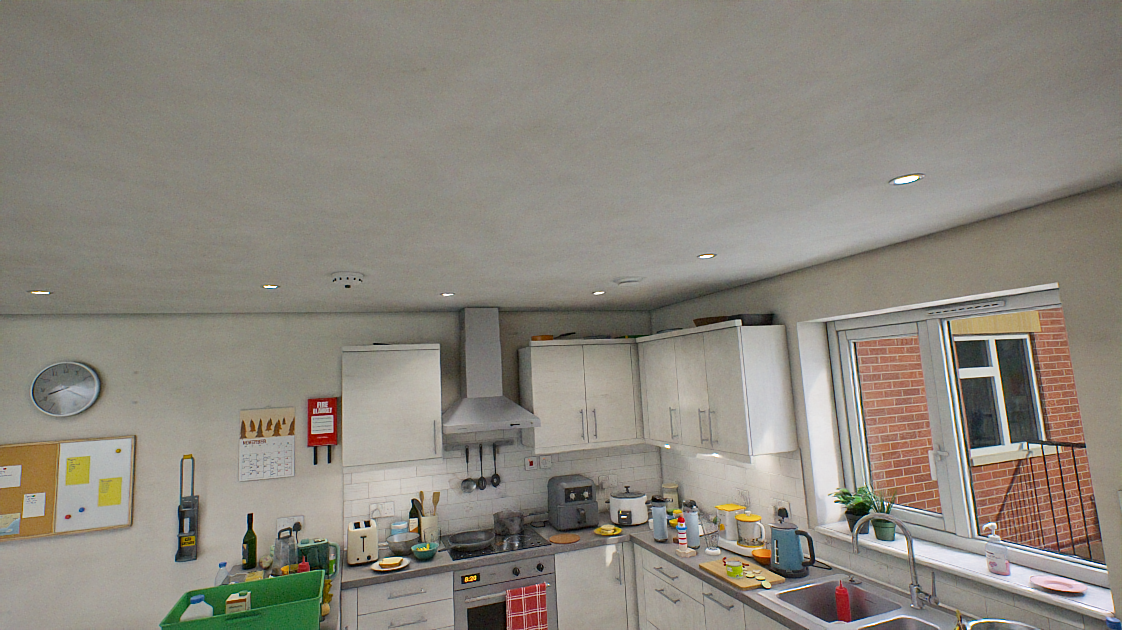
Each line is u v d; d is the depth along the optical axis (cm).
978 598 204.5
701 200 162.4
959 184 160.1
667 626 300.4
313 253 200.7
